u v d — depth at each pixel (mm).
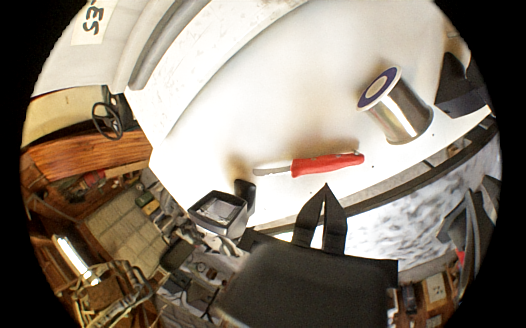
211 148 293
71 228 1477
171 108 210
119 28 68
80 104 664
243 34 119
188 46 143
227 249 2266
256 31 121
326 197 138
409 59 92
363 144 181
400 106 90
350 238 316
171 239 3693
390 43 95
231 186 331
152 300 2084
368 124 164
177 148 338
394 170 176
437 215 181
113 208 2693
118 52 101
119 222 2682
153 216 3178
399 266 304
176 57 157
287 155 239
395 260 68
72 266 615
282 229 424
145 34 97
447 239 173
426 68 84
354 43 117
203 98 238
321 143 206
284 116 207
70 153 760
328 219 110
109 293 519
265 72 181
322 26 120
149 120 250
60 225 1068
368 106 111
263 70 180
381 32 92
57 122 479
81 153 909
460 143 520
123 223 2769
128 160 1786
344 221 103
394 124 105
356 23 100
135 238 2862
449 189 146
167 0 67
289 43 148
